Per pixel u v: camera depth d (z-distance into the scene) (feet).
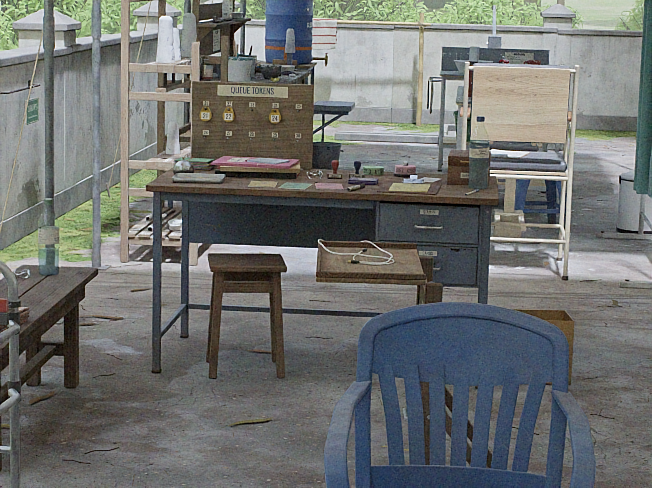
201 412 18.093
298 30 40.647
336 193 19.066
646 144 29.348
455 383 11.249
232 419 17.844
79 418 17.725
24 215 29.329
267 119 21.122
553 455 11.033
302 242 21.326
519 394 19.250
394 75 53.932
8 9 48.963
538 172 26.639
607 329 22.967
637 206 31.474
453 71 41.794
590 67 53.232
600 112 53.467
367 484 11.144
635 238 31.039
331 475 9.794
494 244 30.068
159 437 17.083
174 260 27.520
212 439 17.061
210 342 20.286
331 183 19.789
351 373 20.046
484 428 11.197
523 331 11.192
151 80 40.653
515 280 26.517
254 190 19.159
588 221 33.251
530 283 26.293
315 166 38.754
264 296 24.675
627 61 53.075
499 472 11.145
